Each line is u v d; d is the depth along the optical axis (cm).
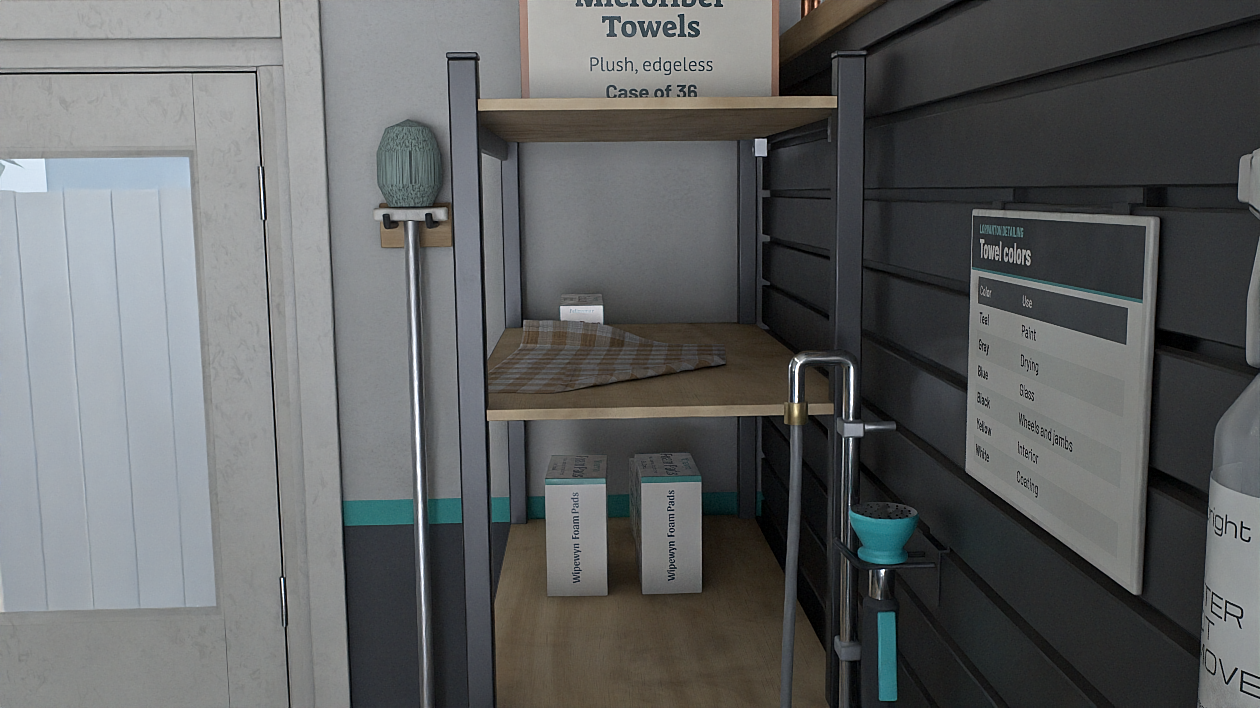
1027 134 80.8
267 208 197.1
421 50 194.5
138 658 207.7
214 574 207.6
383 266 198.9
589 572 164.1
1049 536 80.9
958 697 98.0
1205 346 60.7
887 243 118.4
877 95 121.3
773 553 194.4
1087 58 71.0
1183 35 59.8
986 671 91.0
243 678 209.0
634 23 142.8
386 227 188.2
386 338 200.5
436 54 194.7
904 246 112.1
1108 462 67.7
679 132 167.2
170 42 192.5
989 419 87.5
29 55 191.9
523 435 198.8
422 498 196.3
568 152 197.8
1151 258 62.5
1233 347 58.1
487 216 198.6
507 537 193.6
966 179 93.7
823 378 140.1
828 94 145.2
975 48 91.1
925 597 107.1
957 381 99.8
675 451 205.4
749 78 145.0
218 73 195.1
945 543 102.7
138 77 194.6
